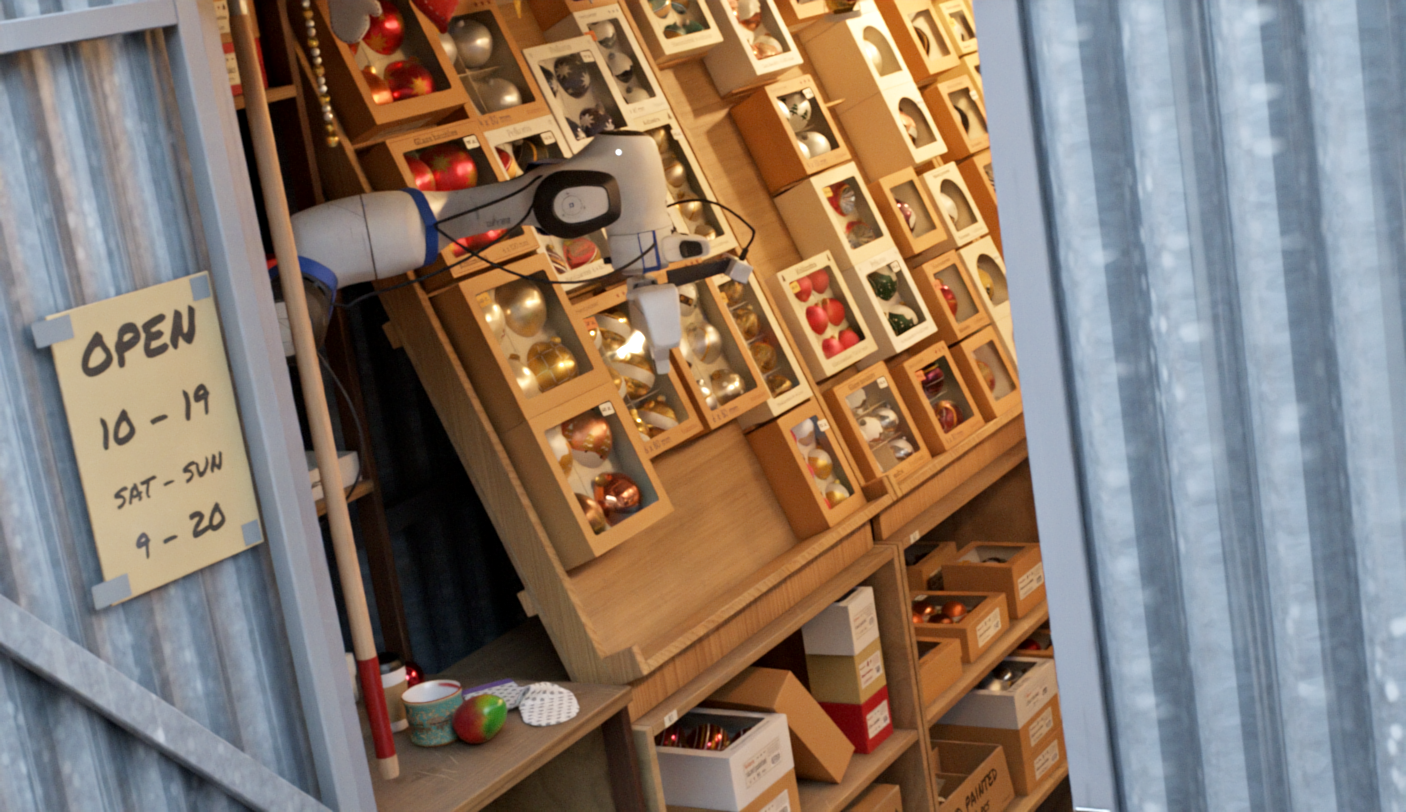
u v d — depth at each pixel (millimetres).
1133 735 1914
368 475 3259
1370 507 1748
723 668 3379
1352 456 1749
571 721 3024
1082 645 1920
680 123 3880
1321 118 1690
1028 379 1877
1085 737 1944
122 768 2188
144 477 2200
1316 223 1723
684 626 3354
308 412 2562
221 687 2289
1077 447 1882
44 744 2109
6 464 2087
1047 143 1815
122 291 2186
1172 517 1851
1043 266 1842
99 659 2129
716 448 3697
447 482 3931
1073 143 1796
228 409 2288
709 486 3641
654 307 2742
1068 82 1784
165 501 2221
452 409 3192
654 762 3186
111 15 2131
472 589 4079
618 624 3328
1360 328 1713
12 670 2081
